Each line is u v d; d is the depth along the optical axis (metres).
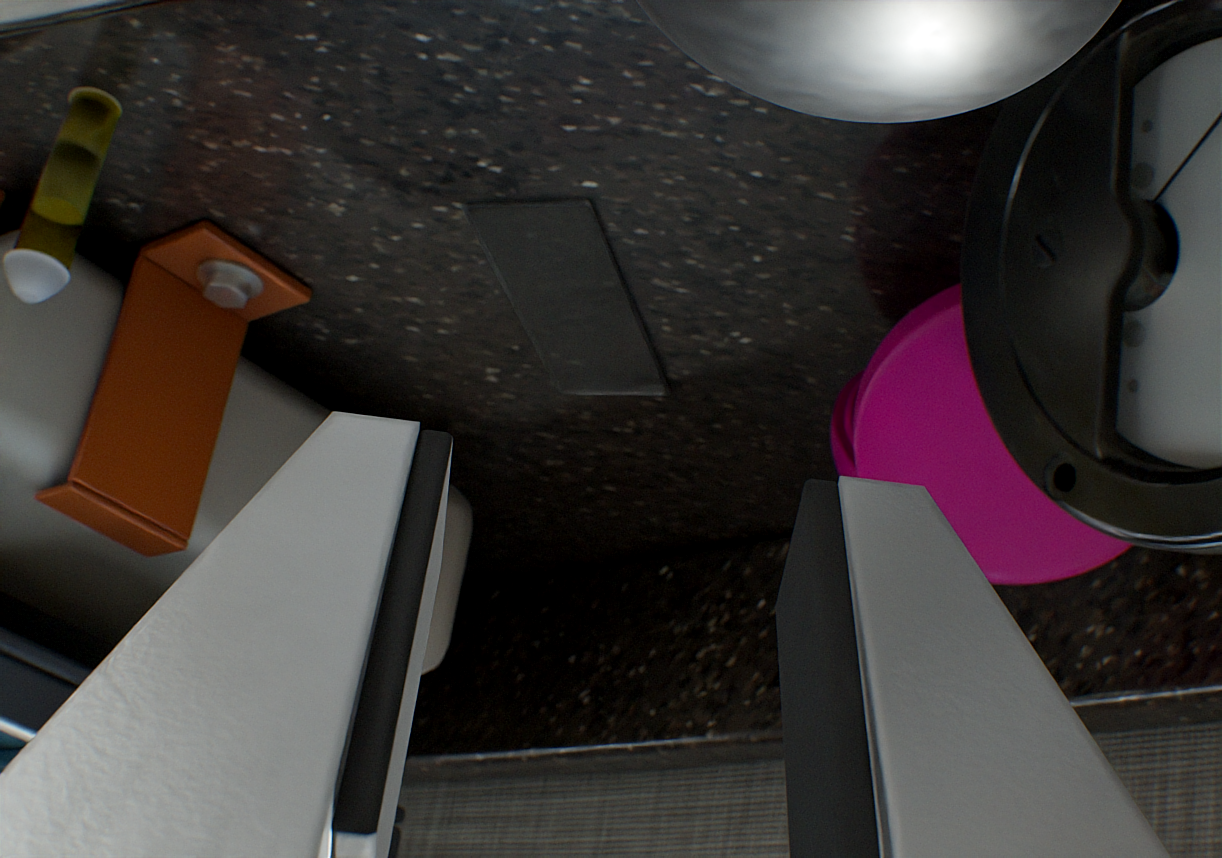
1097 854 0.077
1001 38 0.108
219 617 0.084
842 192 0.324
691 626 0.469
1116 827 0.078
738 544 0.474
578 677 0.488
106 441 0.364
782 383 0.392
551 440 0.437
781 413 0.405
